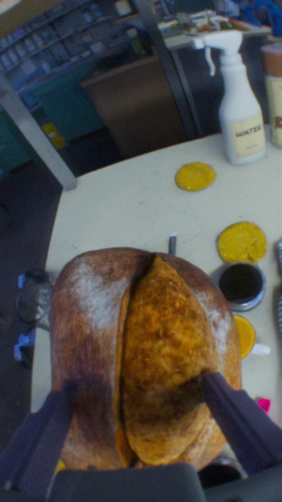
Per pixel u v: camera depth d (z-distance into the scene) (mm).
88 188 648
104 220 560
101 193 616
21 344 1418
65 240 571
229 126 440
